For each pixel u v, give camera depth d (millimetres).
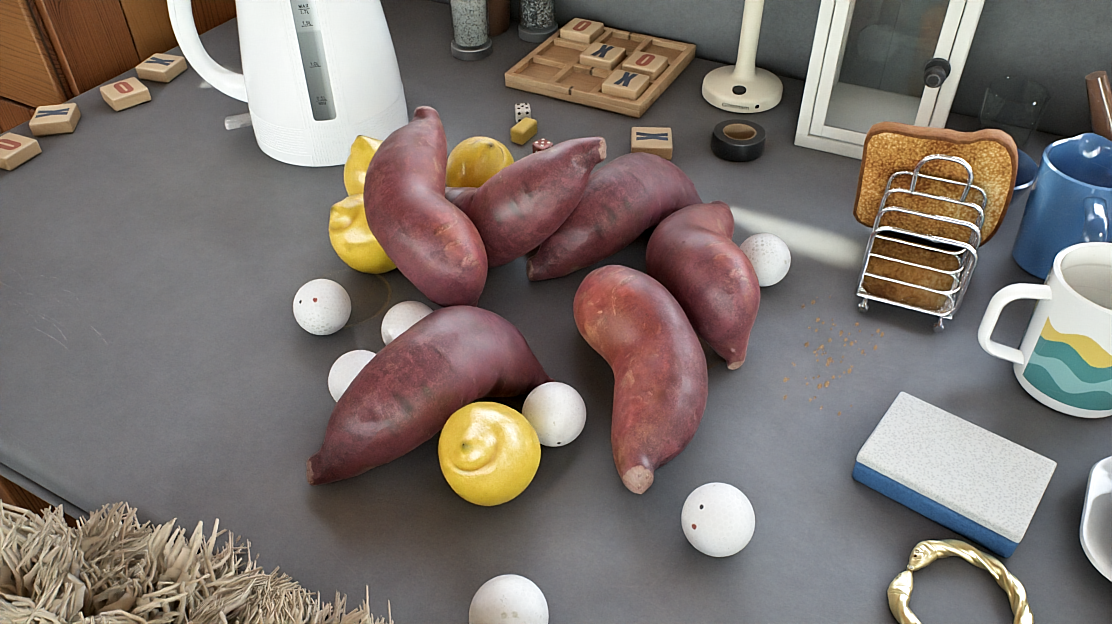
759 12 890
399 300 704
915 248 725
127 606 426
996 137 648
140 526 550
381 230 633
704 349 657
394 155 651
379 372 541
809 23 954
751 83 932
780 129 903
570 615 494
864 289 686
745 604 498
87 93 982
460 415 522
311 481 551
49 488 593
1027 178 771
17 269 741
